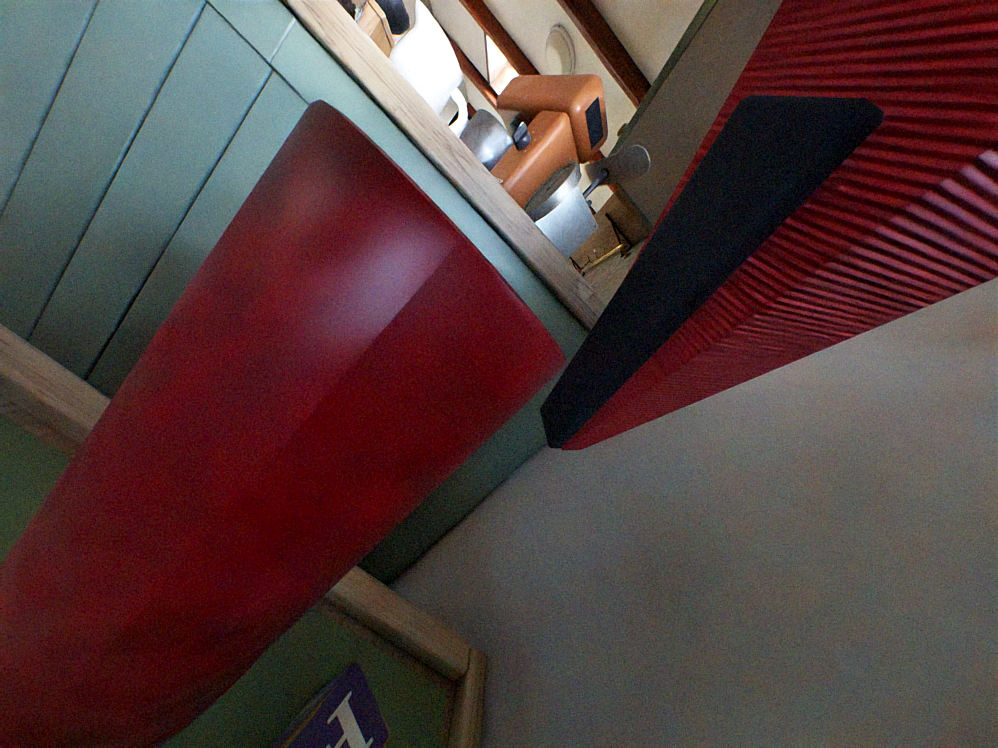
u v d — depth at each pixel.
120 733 0.061
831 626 0.107
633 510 0.215
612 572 0.191
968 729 0.078
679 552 0.168
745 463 0.176
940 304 0.158
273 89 0.297
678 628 0.142
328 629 0.165
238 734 0.118
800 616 0.115
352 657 0.164
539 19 1.709
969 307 0.146
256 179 0.318
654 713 0.127
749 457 0.177
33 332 0.363
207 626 0.051
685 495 0.191
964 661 0.085
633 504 0.219
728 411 0.214
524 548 0.282
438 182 0.315
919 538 0.107
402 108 0.283
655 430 0.260
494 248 0.333
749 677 0.114
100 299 0.352
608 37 1.447
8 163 0.314
